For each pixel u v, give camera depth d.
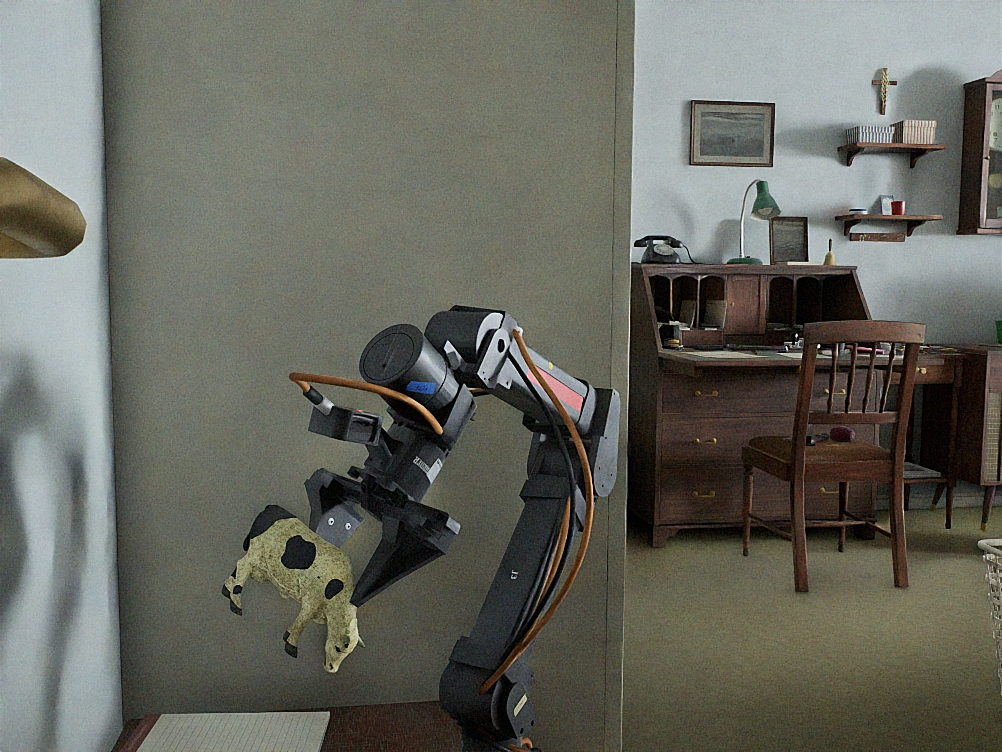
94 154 1.040
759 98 4.080
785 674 2.506
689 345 3.905
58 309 0.910
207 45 1.085
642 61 3.988
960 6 4.181
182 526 1.131
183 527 1.131
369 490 0.803
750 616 2.940
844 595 3.144
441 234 1.145
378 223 1.133
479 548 1.189
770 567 3.447
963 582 3.290
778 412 3.711
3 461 0.766
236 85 1.094
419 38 1.120
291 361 1.132
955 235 4.278
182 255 1.102
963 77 4.214
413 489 0.807
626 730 2.187
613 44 1.156
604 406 1.049
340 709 1.127
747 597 3.117
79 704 0.970
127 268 1.094
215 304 1.113
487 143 1.144
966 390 4.003
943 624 2.883
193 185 1.097
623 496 1.211
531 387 0.864
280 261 1.120
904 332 3.110
